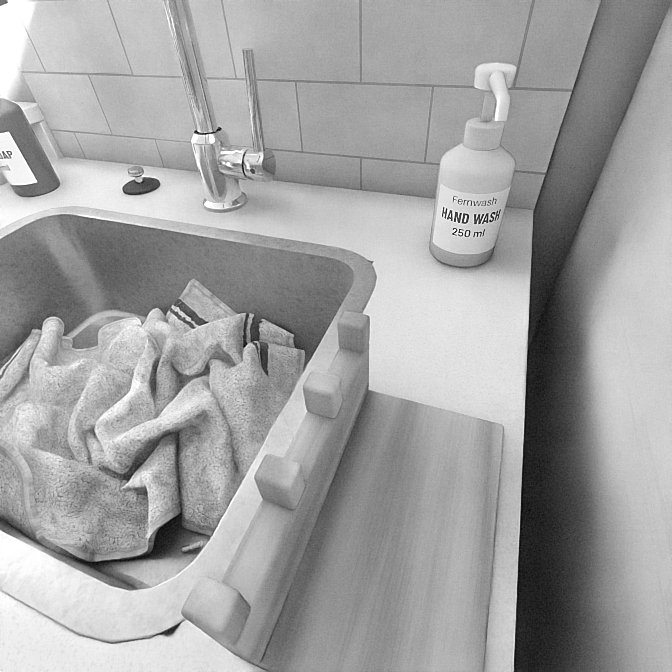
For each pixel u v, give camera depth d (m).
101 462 0.349
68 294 0.529
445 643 0.163
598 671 0.198
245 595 0.140
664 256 0.226
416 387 0.269
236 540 0.202
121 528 0.342
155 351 0.415
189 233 0.434
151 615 0.180
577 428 0.303
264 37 0.418
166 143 0.550
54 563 0.198
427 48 0.375
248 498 0.217
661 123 0.274
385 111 0.425
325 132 0.462
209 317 0.500
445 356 0.288
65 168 0.597
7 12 0.503
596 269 0.344
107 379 0.407
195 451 0.368
